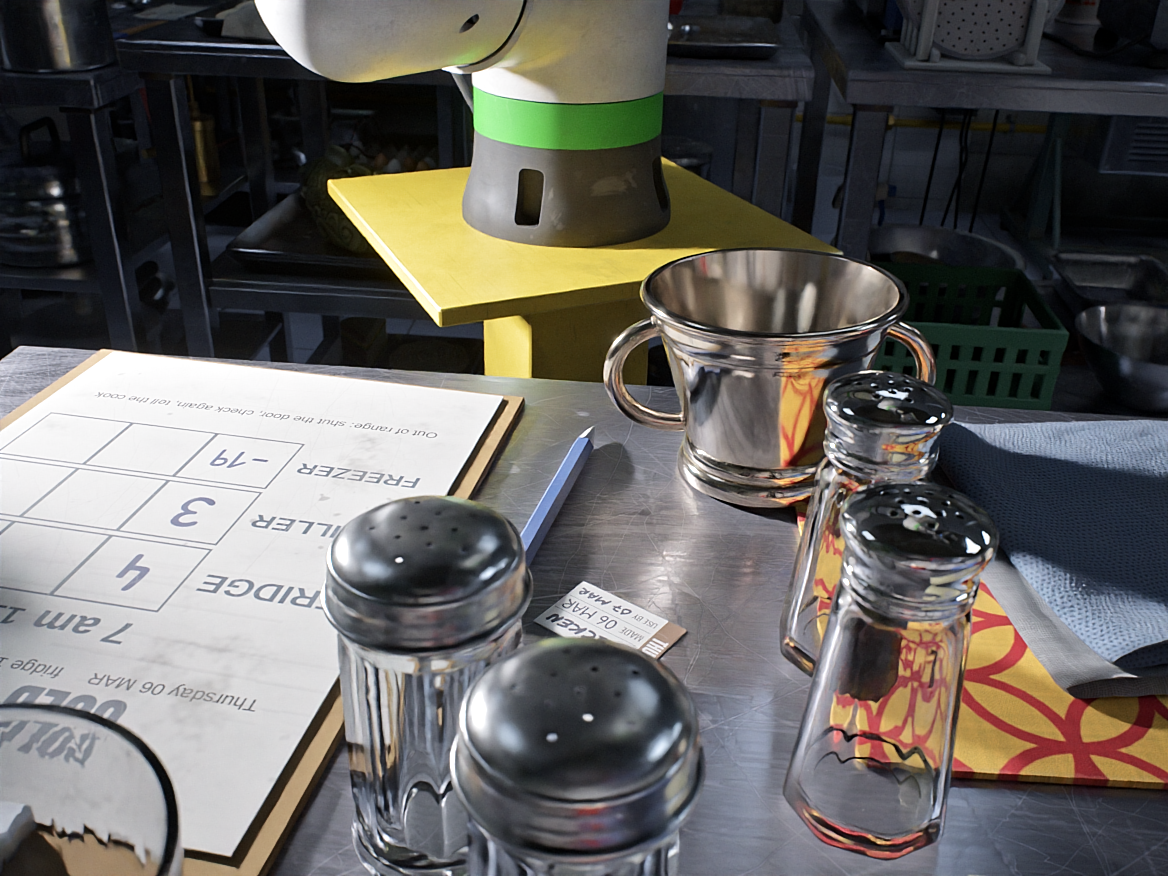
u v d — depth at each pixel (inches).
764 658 14.83
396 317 63.06
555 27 26.11
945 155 143.01
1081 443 19.48
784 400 16.84
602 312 32.05
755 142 79.23
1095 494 17.88
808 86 53.64
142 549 16.34
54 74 57.34
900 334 17.87
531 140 28.83
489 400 20.89
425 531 10.26
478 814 8.20
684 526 17.62
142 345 65.83
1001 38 53.89
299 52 23.11
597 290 27.13
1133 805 12.70
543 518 17.12
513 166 29.39
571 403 21.33
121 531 16.74
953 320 74.56
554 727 8.08
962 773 12.95
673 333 17.15
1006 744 13.33
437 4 22.87
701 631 15.30
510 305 26.29
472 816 8.16
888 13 60.94
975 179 144.09
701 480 18.39
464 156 118.53
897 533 10.30
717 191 34.70
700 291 19.45
